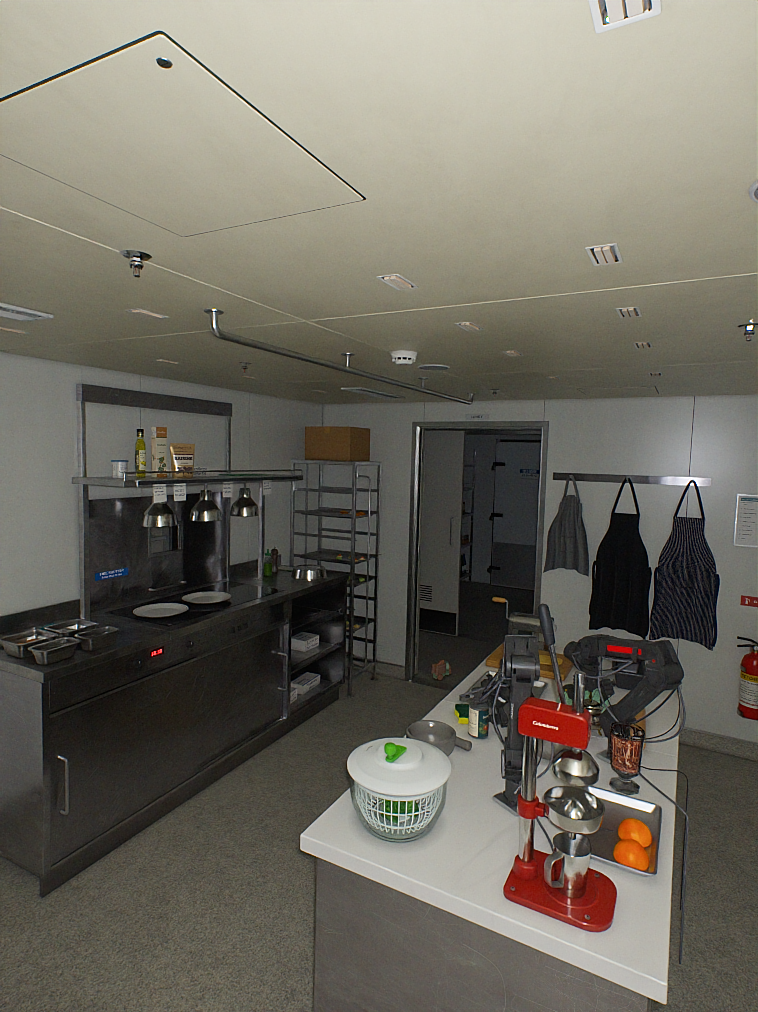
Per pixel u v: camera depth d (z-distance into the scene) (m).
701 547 3.559
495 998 1.233
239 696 3.260
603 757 1.803
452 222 1.019
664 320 1.685
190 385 3.551
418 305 1.581
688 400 3.575
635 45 0.581
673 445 3.627
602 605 3.821
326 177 0.862
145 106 0.700
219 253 1.211
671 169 0.821
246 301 1.589
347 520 4.772
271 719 3.530
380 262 1.238
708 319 1.663
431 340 2.050
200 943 2.118
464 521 8.323
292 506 4.412
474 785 1.644
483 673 2.494
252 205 0.967
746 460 3.454
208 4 0.543
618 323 1.733
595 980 1.134
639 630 3.754
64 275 1.402
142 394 3.197
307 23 0.562
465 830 1.447
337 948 1.419
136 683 2.597
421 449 4.542
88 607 2.793
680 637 3.647
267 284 1.423
